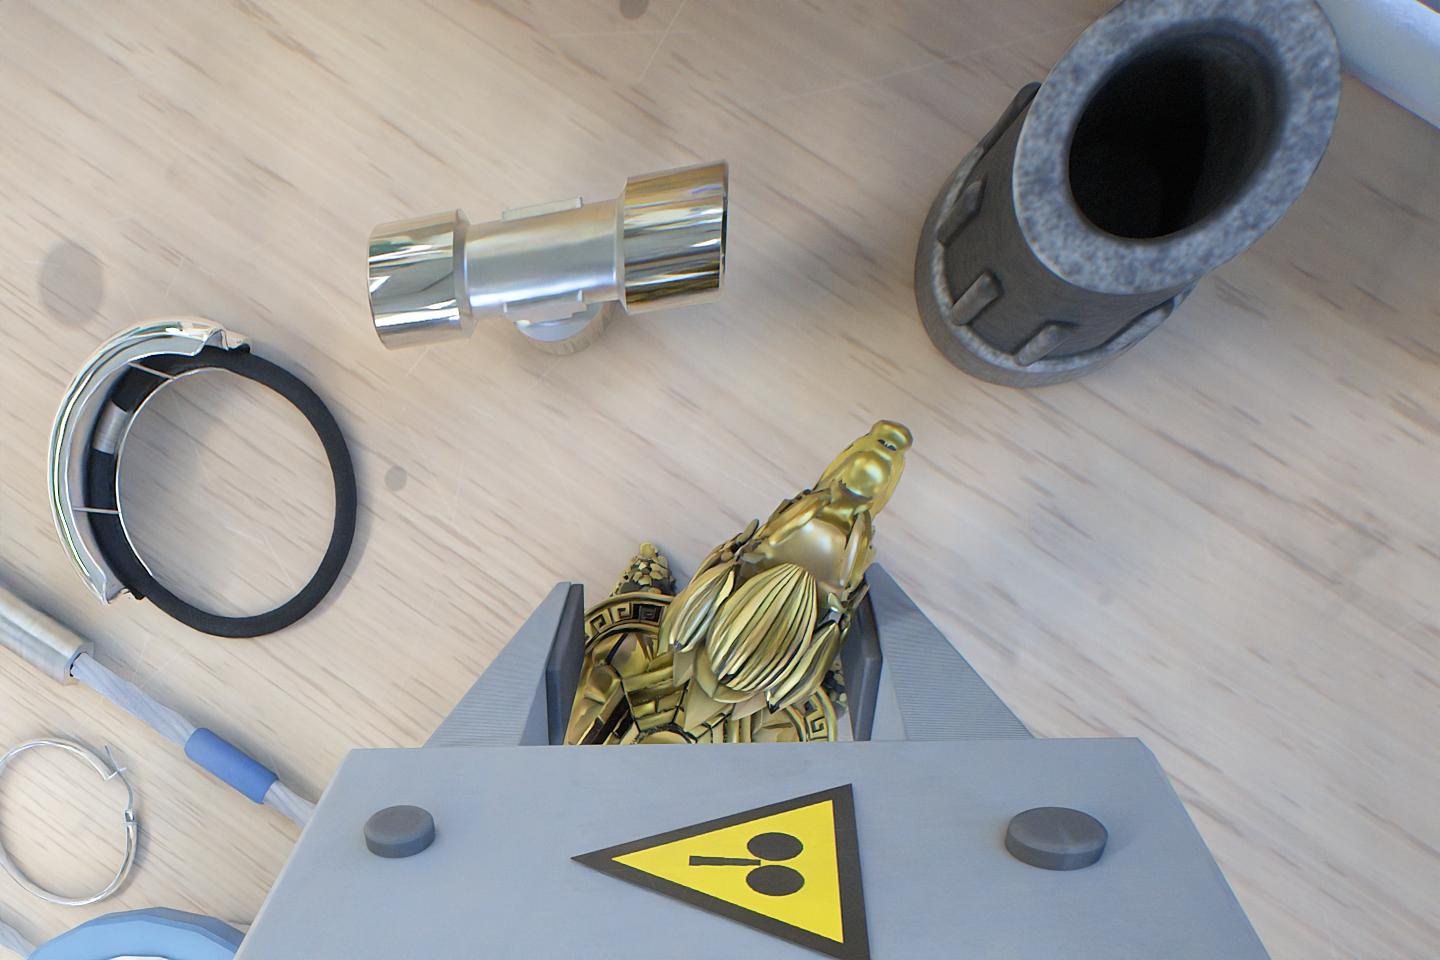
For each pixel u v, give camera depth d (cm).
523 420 19.0
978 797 8.3
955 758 8.7
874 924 7.3
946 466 17.3
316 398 19.7
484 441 19.3
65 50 19.4
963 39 15.5
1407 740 16.6
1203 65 12.1
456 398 19.3
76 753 23.8
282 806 22.2
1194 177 13.5
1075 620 17.4
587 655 18.0
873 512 13.2
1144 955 6.7
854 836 8.1
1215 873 7.2
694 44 16.5
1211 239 12.0
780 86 16.4
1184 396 16.1
